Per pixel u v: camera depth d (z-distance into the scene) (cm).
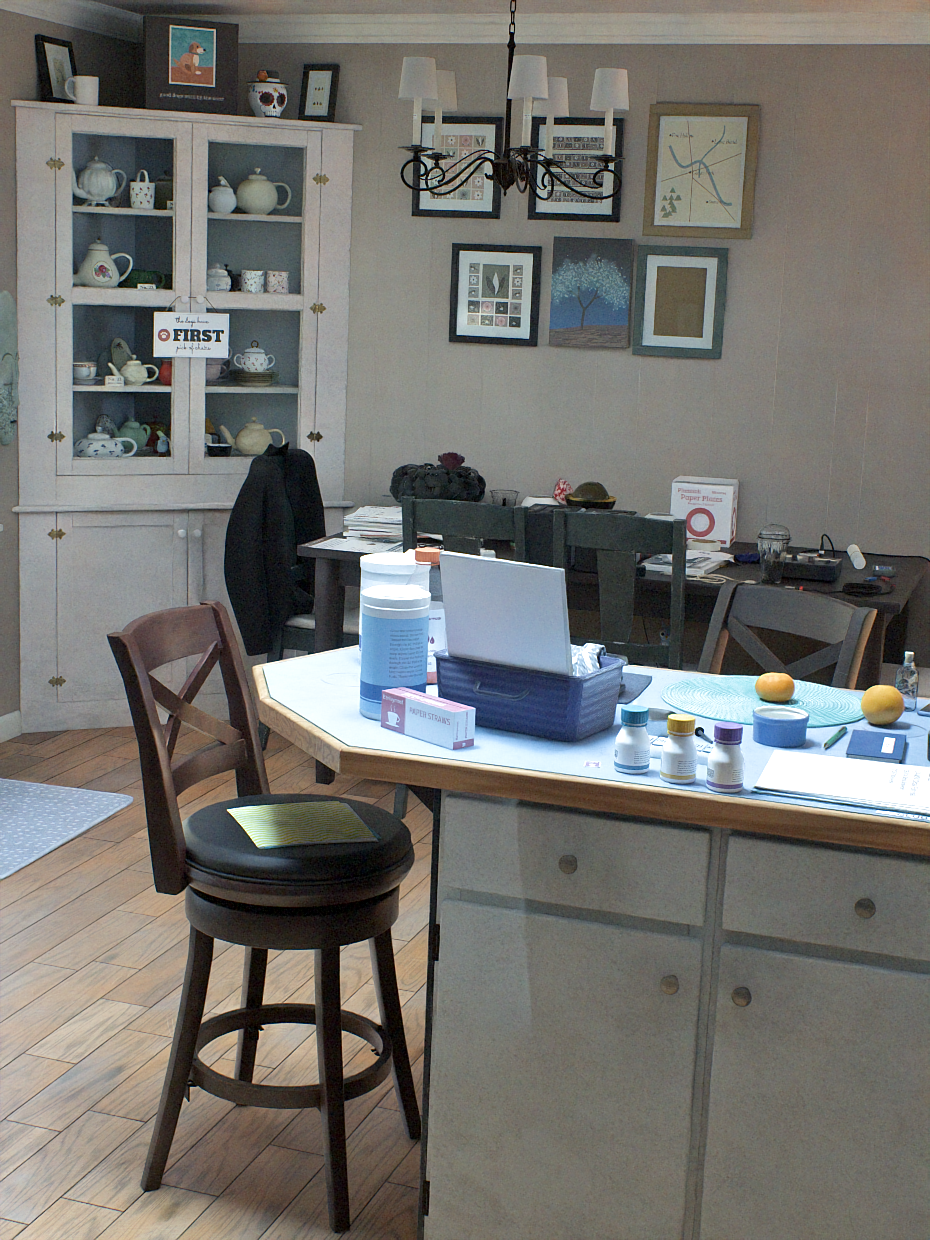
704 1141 272.3
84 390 612.0
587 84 600.3
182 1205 320.4
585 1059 274.1
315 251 632.0
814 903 258.3
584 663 292.1
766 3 553.5
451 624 289.8
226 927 311.3
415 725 283.1
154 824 312.2
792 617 377.9
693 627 620.4
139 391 619.4
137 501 624.4
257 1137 346.1
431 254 627.9
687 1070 269.0
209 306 621.1
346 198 632.6
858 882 255.7
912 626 596.3
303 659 335.3
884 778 267.9
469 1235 285.8
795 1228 267.8
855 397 589.6
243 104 640.8
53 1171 330.3
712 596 527.0
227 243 650.8
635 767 267.9
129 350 662.5
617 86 486.2
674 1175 272.6
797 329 591.9
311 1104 315.9
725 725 260.7
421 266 629.7
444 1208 286.5
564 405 621.7
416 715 282.7
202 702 648.0
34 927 447.6
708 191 592.4
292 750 616.8
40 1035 386.7
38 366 602.3
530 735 287.6
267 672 323.7
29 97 590.8
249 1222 315.6
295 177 638.1
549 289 616.4
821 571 532.8
